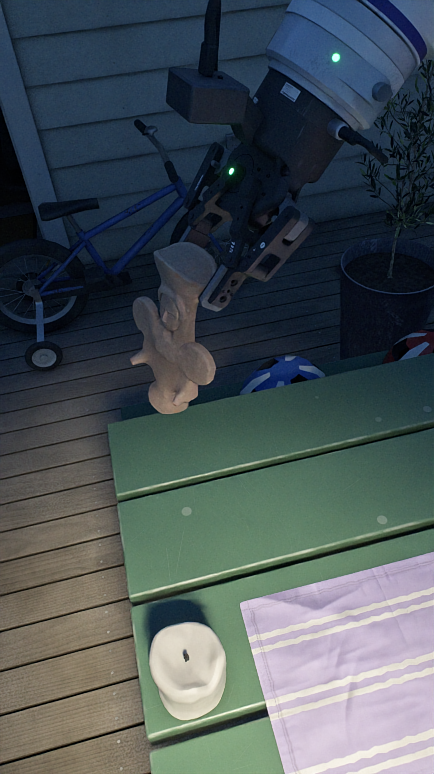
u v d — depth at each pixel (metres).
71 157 2.163
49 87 1.988
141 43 1.958
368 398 0.835
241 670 0.574
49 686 1.243
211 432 0.806
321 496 0.717
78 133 2.116
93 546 1.486
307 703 0.548
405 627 0.593
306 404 0.834
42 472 1.674
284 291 2.258
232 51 2.040
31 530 1.532
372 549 0.660
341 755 0.515
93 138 2.139
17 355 2.072
